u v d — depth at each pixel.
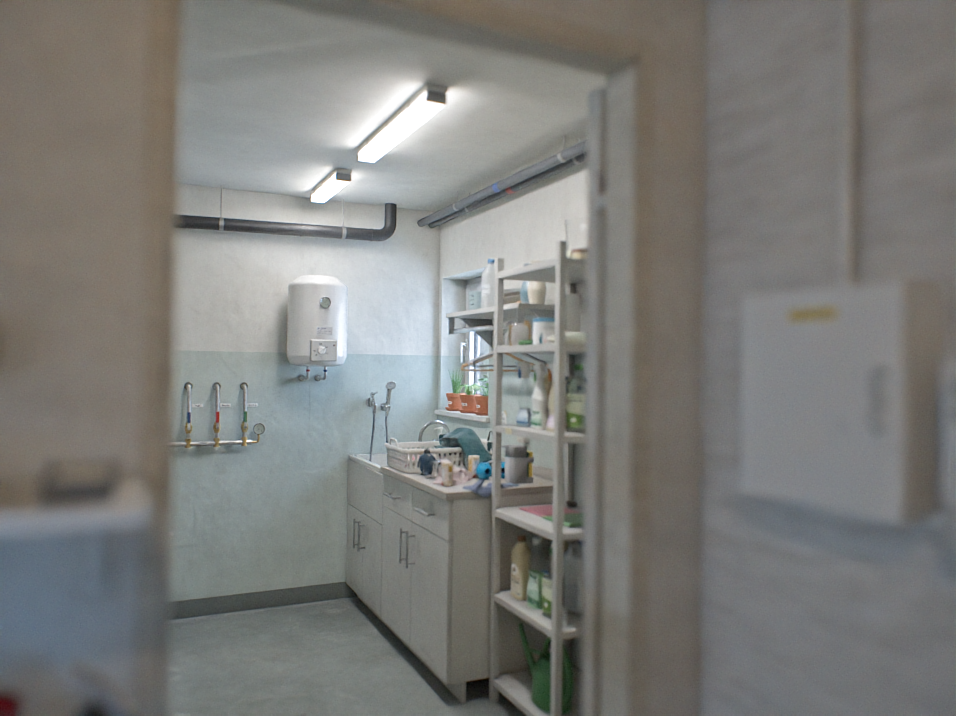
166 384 1.076
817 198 1.272
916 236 1.111
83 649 1.029
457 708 3.099
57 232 1.019
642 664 1.441
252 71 2.550
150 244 1.068
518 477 3.371
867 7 1.192
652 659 1.455
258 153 3.543
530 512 3.102
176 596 4.136
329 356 4.150
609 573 1.512
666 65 1.482
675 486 1.483
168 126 1.080
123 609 1.051
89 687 0.925
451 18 1.277
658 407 1.466
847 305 1.104
